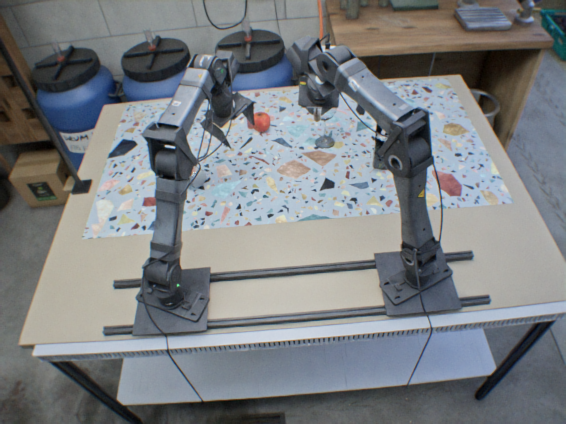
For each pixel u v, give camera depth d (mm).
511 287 1103
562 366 1802
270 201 1352
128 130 1639
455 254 1162
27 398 1856
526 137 2779
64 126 2019
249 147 1525
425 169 892
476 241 1205
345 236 1247
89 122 2030
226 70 1094
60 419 1791
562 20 3566
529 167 2598
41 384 1897
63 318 1126
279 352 1707
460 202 1301
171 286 1020
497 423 1677
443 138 1496
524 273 1127
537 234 1206
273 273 1157
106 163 1522
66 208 1391
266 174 1431
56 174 2446
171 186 964
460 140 1484
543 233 1207
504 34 1739
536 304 1071
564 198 2420
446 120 1559
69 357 1086
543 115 2920
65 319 1123
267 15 2098
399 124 802
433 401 1756
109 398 1506
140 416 1789
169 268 1007
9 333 2075
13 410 1822
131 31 2122
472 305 1072
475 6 1897
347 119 1595
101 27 2094
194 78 985
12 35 2087
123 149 1566
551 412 1683
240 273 1167
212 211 1340
